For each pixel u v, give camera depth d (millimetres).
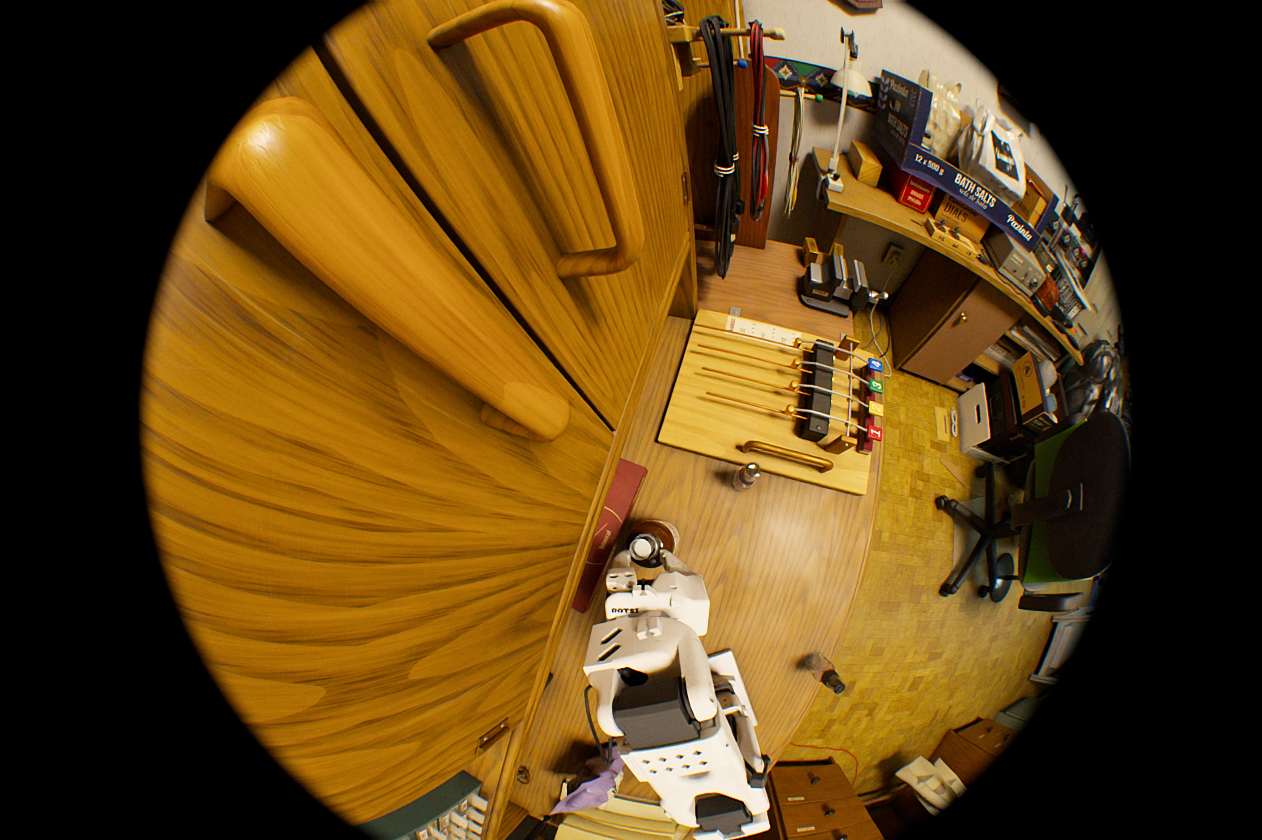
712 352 432
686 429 402
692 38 110
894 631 684
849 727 558
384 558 62
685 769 75
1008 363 601
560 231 108
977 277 434
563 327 132
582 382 163
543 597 171
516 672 147
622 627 151
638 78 106
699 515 380
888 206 476
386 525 63
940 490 815
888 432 953
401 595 67
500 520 117
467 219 66
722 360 425
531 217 90
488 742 108
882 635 695
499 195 72
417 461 73
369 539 57
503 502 118
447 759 71
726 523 370
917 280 808
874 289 1078
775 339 420
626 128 121
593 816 180
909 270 870
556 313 124
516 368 53
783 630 305
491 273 83
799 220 956
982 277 383
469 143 53
